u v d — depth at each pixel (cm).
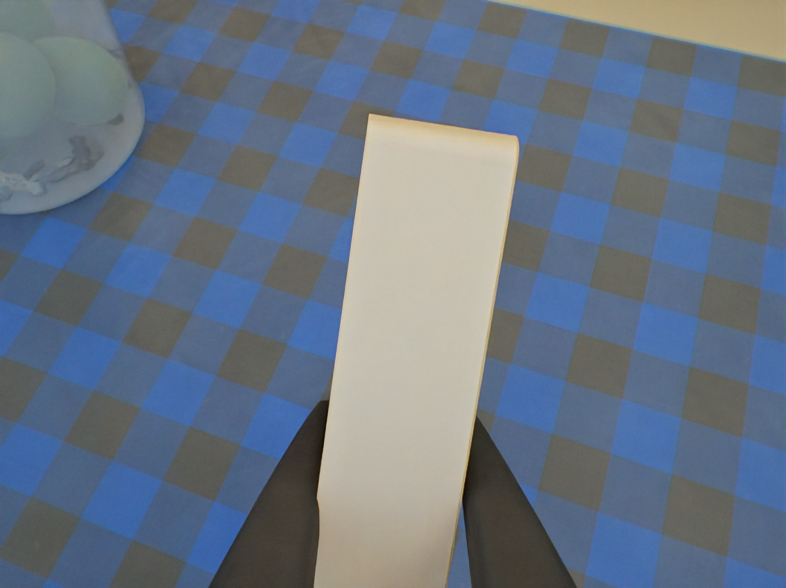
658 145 47.6
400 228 17.0
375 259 17.1
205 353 41.7
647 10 54.1
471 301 17.3
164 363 41.5
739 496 36.3
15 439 39.7
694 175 46.3
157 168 48.7
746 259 43.0
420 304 17.3
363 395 17.5
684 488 36.6
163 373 41.2
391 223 17.0
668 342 40.6
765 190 45.4
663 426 38.3
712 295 42.0
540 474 37.3
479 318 17.4
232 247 45.2
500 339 41.2
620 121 48.8
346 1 56.1
